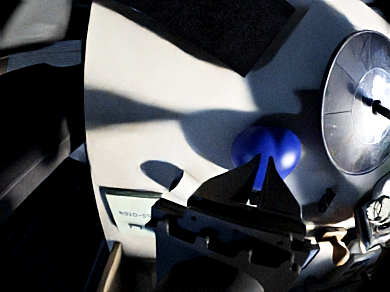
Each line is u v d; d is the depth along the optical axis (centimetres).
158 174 23.8
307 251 7.1
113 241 30.7
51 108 22.4
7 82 35.1
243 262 7.8
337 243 24.2
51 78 37.2
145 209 24.8
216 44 15.2
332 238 25.7
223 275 7.6
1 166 12.8
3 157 13.2
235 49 15.2
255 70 18.4
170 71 18.9
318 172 22.7
